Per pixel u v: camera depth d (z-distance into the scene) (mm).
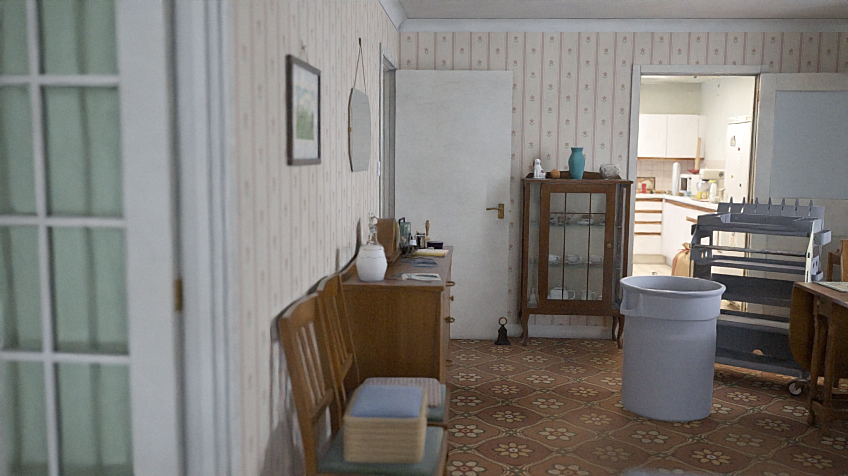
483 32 5505
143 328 1744
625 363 4090
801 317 3959
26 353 1785
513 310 5727
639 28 5426
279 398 2298
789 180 5418
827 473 3302
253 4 1958
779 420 3963
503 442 3617
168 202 1704
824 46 5370
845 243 4452
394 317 3166
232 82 1756
